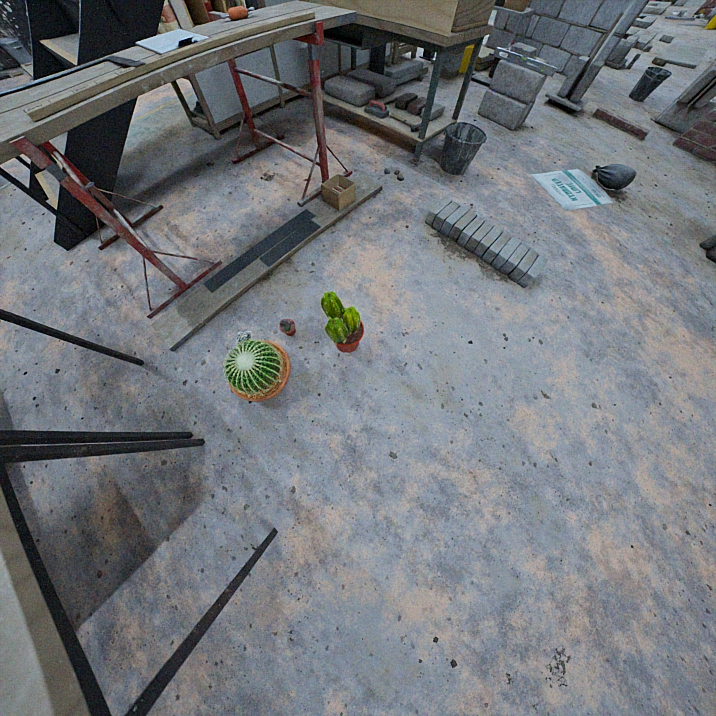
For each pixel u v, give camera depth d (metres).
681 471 0.943
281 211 1.516
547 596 0.794
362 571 0.841
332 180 1.428
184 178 1.671
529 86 1.677
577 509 0.904
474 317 1.234
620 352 1.167
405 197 1.571
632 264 1.401
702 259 1.451
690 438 0.997
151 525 0.882
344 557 0.858
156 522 0.887
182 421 1.036
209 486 0.942
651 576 0.799
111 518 0.884
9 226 1.547
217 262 1.329
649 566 0.813
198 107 1.797
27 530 0.309
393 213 1.511
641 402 1.067
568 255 1.408
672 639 0.727
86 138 1.145
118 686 0.684
